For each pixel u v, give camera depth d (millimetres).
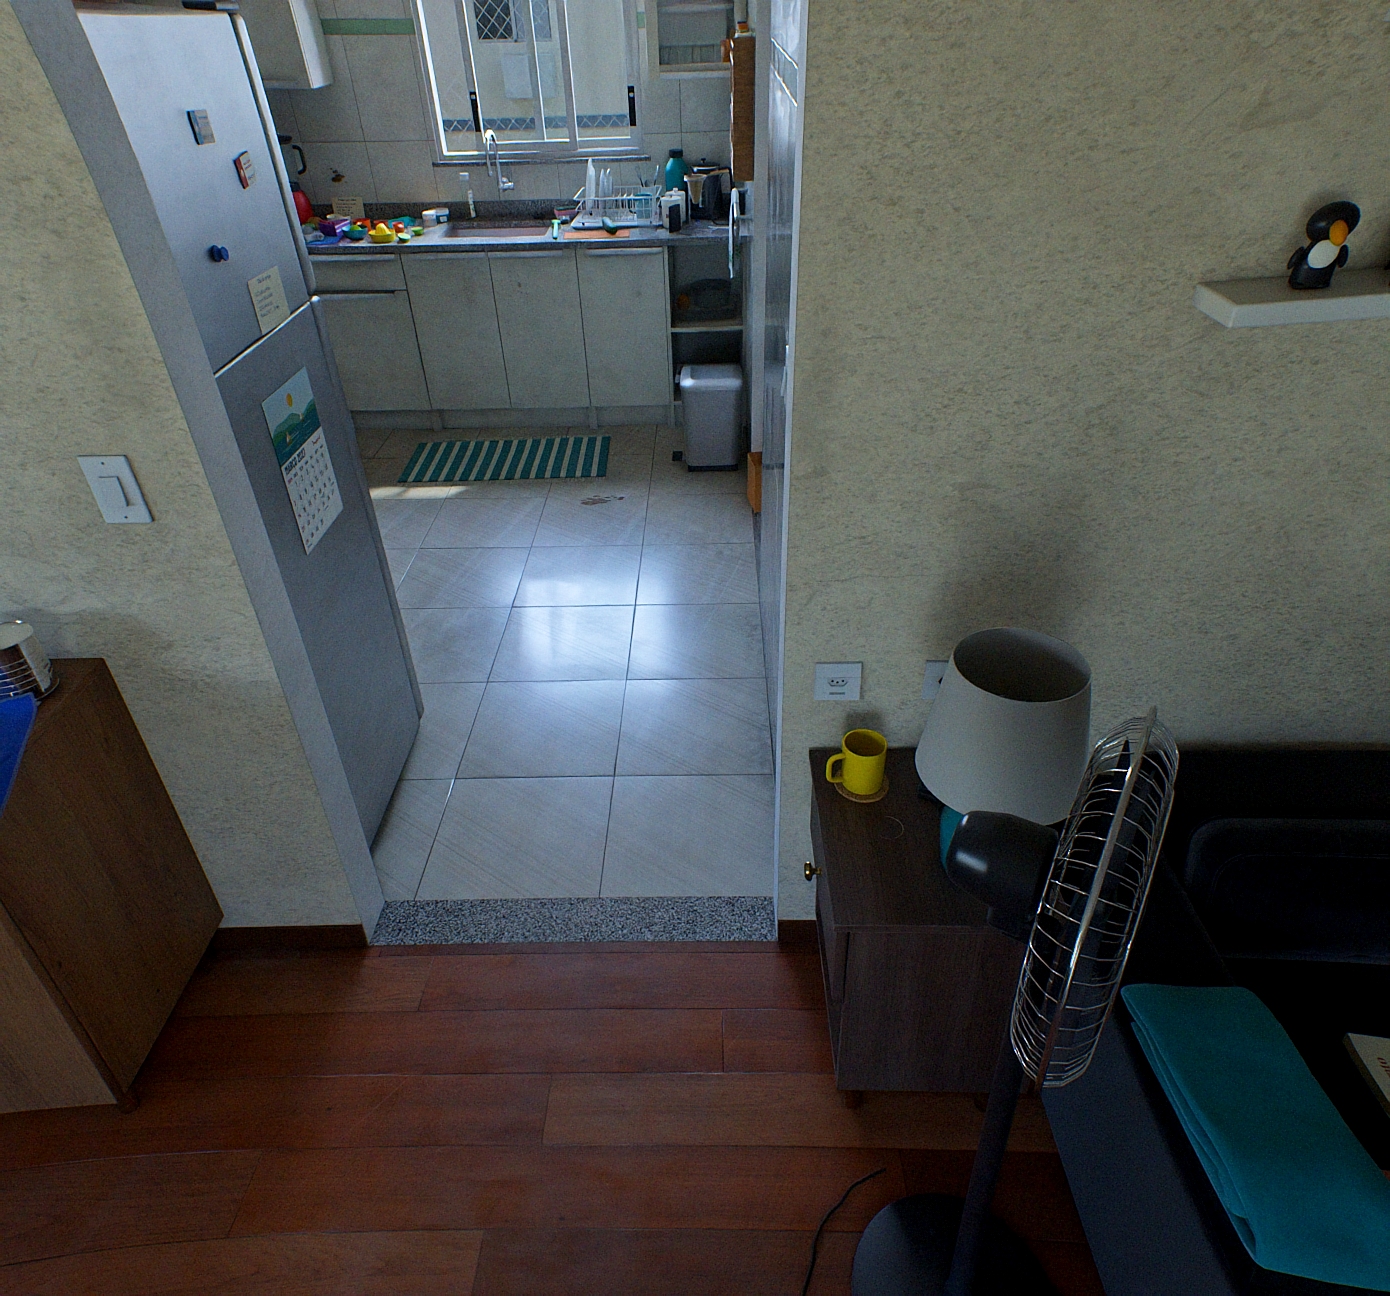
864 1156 1782
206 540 1620
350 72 4460
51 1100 1808
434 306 4464
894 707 1786
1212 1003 1361
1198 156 1265
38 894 1605
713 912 2244
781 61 2037
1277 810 1646
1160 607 1648
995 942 1517
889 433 1480
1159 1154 1299
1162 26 1192
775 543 2397
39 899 1607
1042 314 1376
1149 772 1746
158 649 1752
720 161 4612
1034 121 1244
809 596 1652
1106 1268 1505
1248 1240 1161
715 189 4482
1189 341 1395
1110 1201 1470
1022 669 1479
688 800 2557
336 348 4590
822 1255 1653
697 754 2710
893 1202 1704
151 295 1424
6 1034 1696
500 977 2125
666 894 2295
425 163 4654
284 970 2169
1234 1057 1294
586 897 2296
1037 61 1209
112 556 1643
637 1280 1633
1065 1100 1636
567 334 4517
